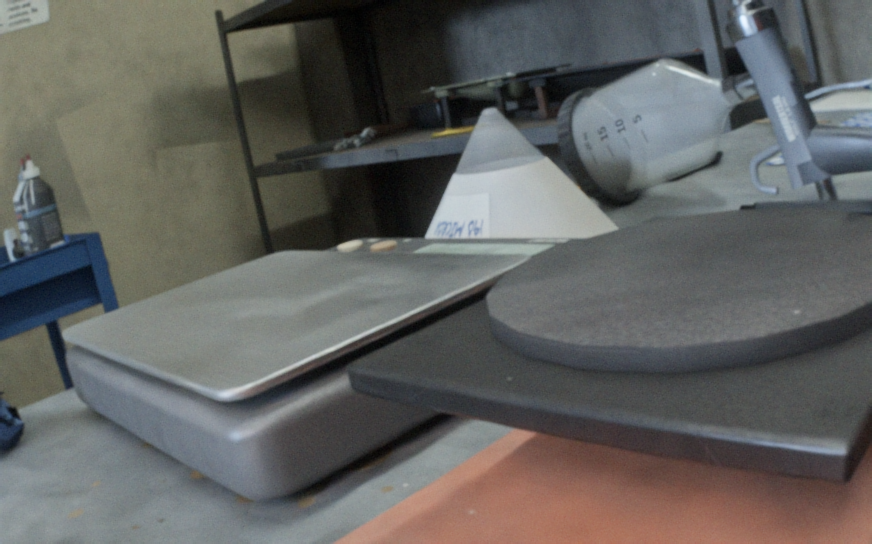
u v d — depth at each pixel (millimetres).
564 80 2322
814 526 153
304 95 4002
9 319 1396
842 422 110
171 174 3505
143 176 3405
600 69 2205
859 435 106
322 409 245
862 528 144
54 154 3089
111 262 3310
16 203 1526
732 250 200
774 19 487
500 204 502
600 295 186
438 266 340
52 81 3052
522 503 199
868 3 2019
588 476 205
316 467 244
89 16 3146
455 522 196
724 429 121
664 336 151
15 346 2982
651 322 160
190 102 3552
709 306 161
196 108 3577
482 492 209
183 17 3490
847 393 119
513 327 177
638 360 150
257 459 233
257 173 3267
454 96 3469
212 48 3614
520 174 509
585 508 190
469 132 2468
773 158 720
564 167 3157
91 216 3233
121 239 3341
